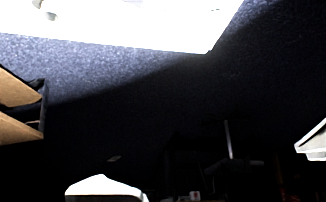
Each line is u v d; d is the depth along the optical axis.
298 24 1.849
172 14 0.545
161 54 2.019
